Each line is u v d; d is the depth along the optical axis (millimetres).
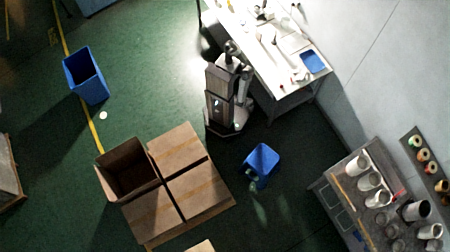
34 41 4319
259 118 3826
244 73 2653
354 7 2305
